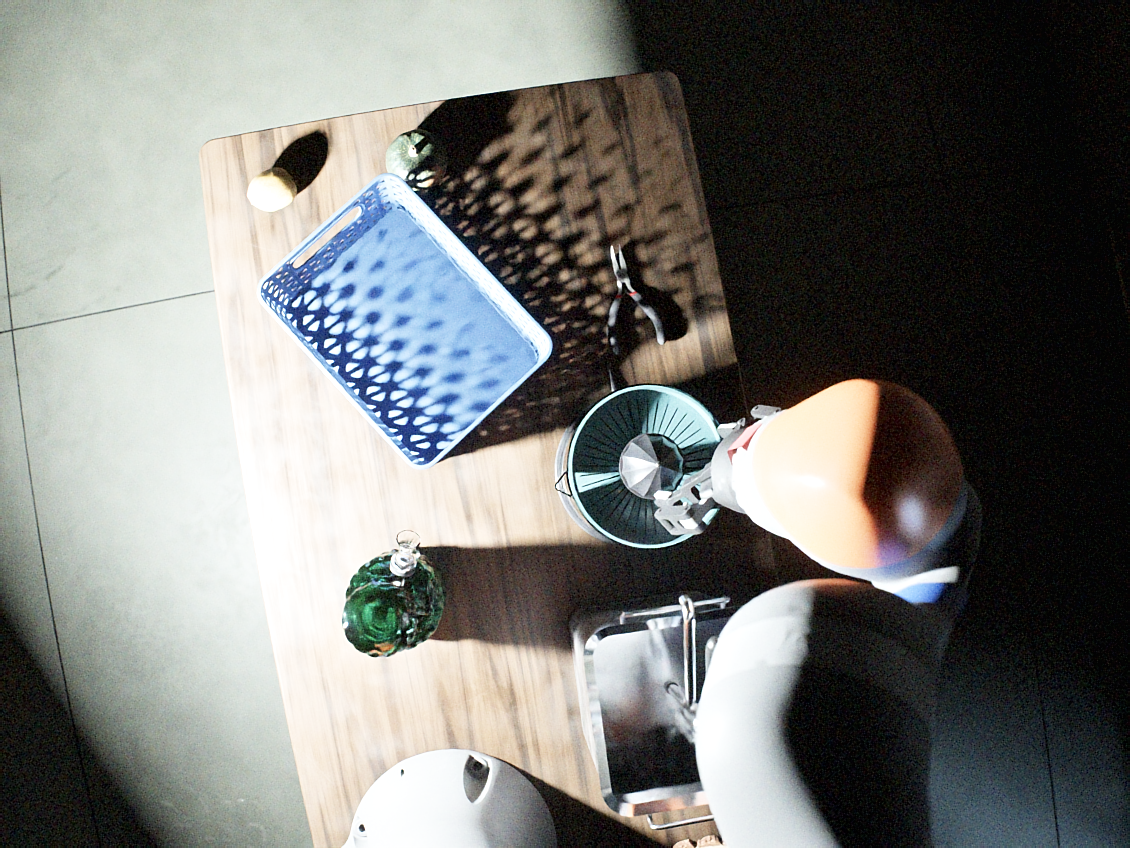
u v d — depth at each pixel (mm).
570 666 1148
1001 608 1983
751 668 531
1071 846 1962
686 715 895
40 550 1804
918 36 2061
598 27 1990
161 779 1795
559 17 1983
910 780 490
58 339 1837
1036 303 2041
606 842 1136
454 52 1956
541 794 1133
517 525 1154
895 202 2024
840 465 626
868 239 2012
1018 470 2008
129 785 1787
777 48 2025
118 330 1850
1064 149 2077
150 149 1882
